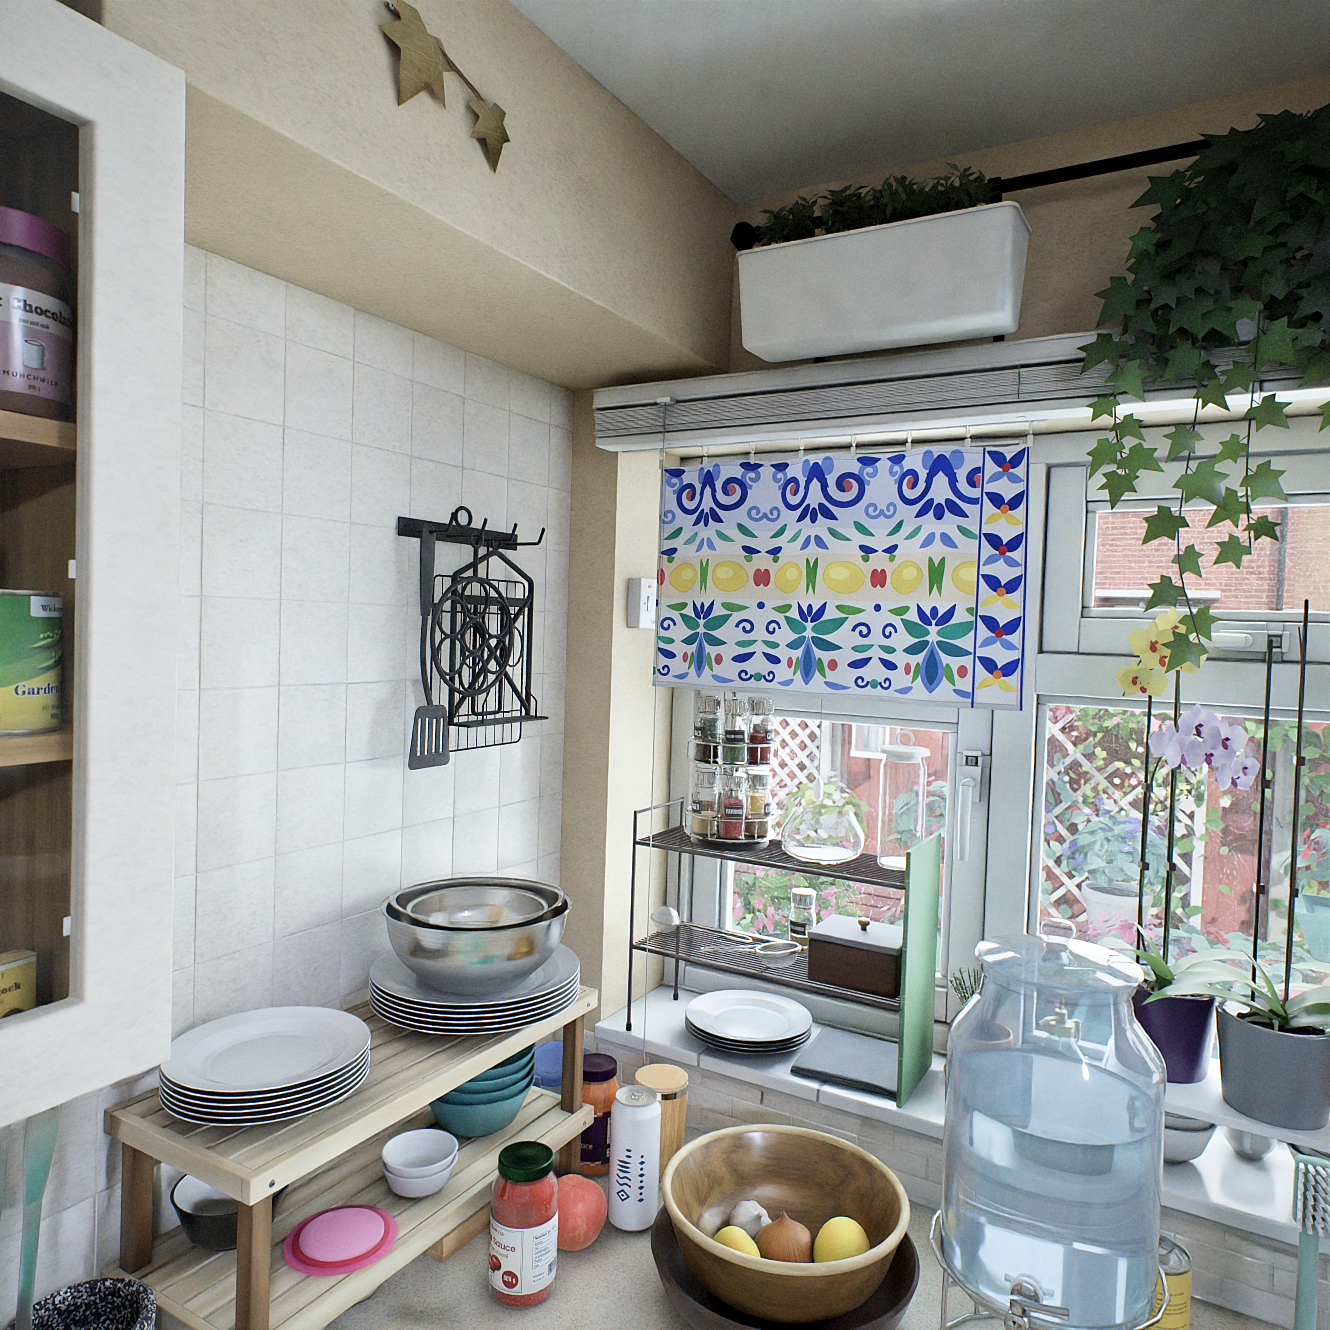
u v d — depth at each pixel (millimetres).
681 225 1336
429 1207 1108
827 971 1422
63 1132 958
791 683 1445
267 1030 1084
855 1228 1114
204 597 1062
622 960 1667
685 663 1546
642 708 1686
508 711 1481
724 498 1481
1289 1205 1152
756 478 1478
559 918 1221
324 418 1188
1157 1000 1227
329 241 1008
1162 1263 1062
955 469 1314
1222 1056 1184
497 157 996
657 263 1286
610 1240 1235
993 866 1486
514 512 1507
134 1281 920
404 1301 1114
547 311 1211
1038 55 1079
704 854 1499
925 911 1414
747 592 1483
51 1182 950
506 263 1052
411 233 979
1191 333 1085
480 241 994
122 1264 992
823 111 1207
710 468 1501
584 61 1117
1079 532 1432
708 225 1402
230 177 868
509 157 1023
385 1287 1137
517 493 1512
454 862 1425
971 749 1514
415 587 1332
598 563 1608
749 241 1385
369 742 1273
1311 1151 1135
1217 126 1153
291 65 789
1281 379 1069
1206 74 1106
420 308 1216
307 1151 923
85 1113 976
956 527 1315
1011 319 1146
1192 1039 1223
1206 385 1103
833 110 1204
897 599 1370
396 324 1282
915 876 1360
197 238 1013
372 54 860
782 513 1470
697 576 1527
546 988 1194
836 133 1260
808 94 1170
